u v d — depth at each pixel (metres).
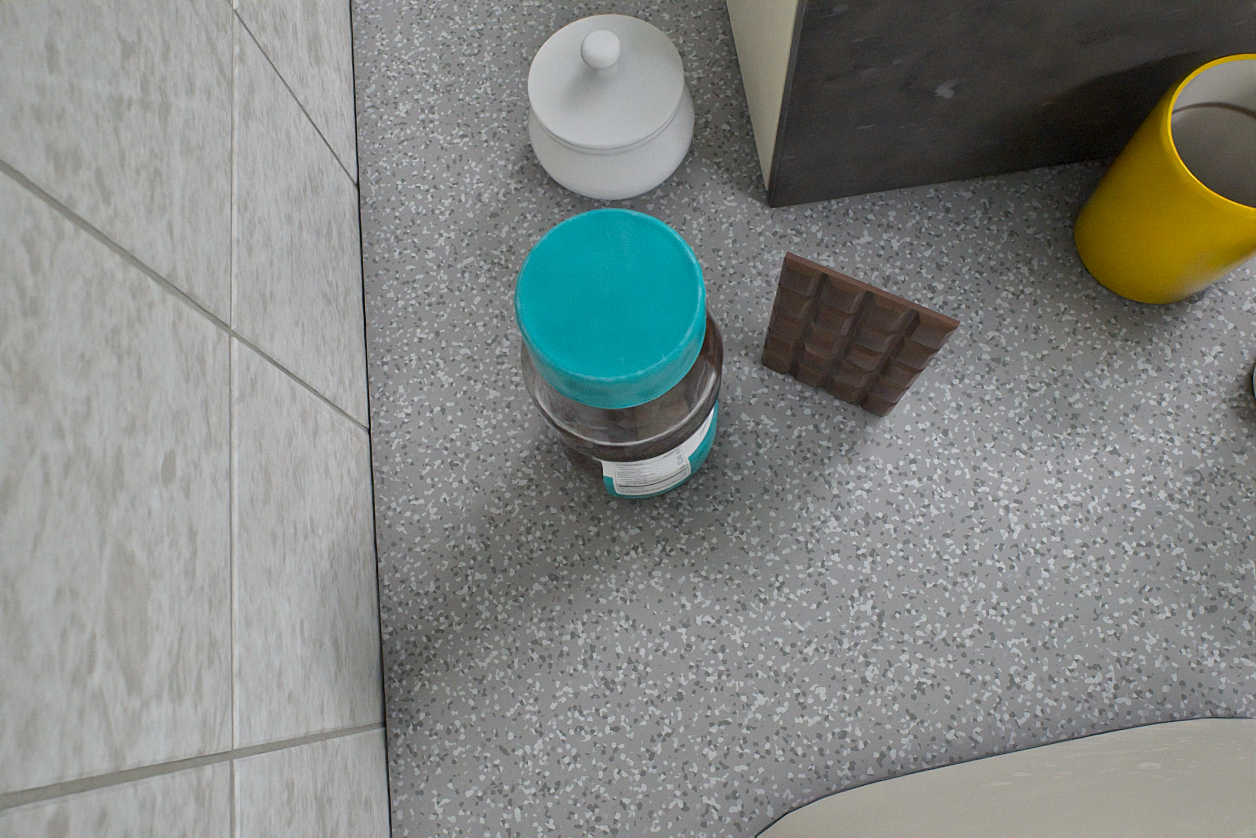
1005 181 0.465
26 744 0.193
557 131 0.417
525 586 0.426
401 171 0.498
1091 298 0.443
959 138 0.425
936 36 0.349
